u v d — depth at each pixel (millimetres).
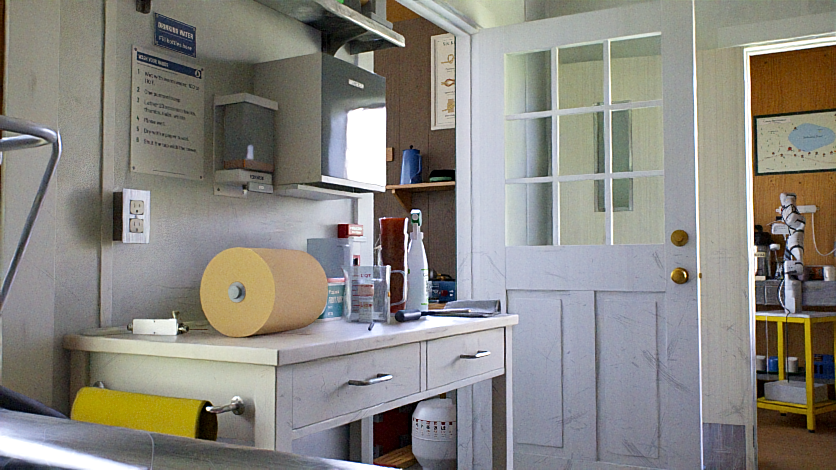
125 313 1618
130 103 1643
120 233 1577
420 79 4384
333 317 1869
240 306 1421
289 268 1464
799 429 4614
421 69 4383
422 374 1667
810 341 4527
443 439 3573
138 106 1657
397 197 4253
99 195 1568
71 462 241
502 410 2070
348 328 1631
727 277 3453
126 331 1515
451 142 4268
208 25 1853
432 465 3604
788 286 4800
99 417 1327
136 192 1596
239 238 1930
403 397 1596
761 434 4477
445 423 3577
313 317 1563
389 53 4496
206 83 1842
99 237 1566
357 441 2299
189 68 1790
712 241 3483
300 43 2169
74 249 1514
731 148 3470
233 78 1925
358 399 1445
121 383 1425
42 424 271
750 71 5822
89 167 1549
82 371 1467
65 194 1499
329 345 1336
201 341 1347
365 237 2339
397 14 4350
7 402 321
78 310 1519
